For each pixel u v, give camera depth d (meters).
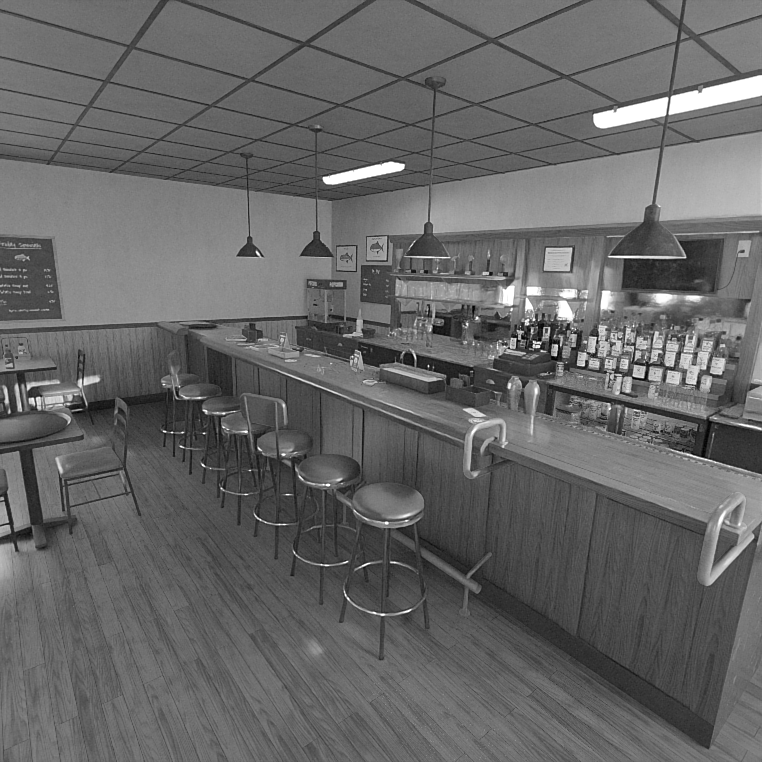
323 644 2.412
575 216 4.529
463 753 1.887
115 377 6.137
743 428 3.163
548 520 2.385
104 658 2.290
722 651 1.841
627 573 2.103
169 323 6.119
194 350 6.330
